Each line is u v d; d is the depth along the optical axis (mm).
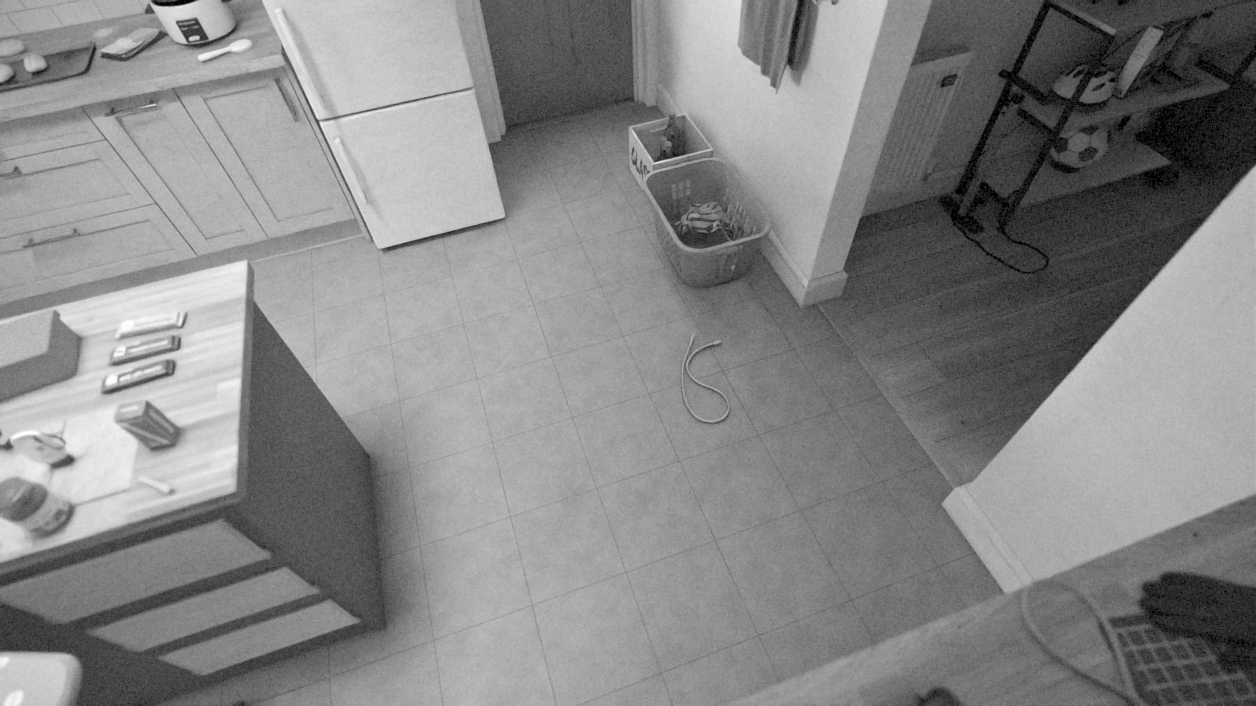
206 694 1771
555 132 3422
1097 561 989
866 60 1778
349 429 2077
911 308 2519
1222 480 1167
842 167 2046
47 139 2202
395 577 1950
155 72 2157
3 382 1272
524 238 2898
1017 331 2420
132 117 2236
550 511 2060
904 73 1836
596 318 2571
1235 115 2697
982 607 956
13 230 2385
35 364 1273
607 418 2270
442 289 2720
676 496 2070
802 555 1928
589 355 2454
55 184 2319
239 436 1223
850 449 2144
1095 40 2536
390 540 2026
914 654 921
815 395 2286
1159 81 2503
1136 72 2391
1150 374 1242
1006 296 2533
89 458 1202
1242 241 1029
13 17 2362
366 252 2893
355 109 2341
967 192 2739
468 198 2788
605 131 3403
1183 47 2532
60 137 2207
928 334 2433
